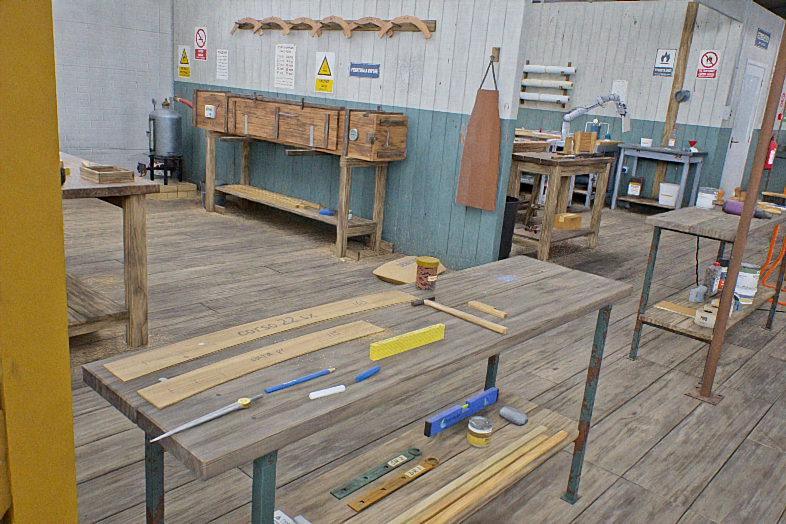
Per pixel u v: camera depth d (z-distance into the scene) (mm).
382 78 5298
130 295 3124
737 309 3731
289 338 1478
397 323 1632
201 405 1150
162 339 3317
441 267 4847
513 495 2278
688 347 3856
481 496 1807
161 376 1244
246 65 6506
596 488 2363
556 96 9370
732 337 4097
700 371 3514
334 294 4249
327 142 5068
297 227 6049
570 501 2264
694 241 7031
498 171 4668
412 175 5225
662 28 8405
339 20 5440
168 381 1219
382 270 4607
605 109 9066
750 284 4159
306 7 5794
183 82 7340
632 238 6900
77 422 2493
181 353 1342
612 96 8114
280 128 5452
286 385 1241
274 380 1269
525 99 9890
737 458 2655
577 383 3231
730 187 9111
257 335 1469
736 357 3764
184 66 7276
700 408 3073
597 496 2316
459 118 4835
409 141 5196
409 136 5189
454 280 2044
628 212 8563
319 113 5098
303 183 6160
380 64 5292
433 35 4891
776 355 3852
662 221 3264
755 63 8512
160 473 1419
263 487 1110
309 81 5903
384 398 1289
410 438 2073
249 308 3861
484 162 4648
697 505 2314
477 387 3088
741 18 7694
